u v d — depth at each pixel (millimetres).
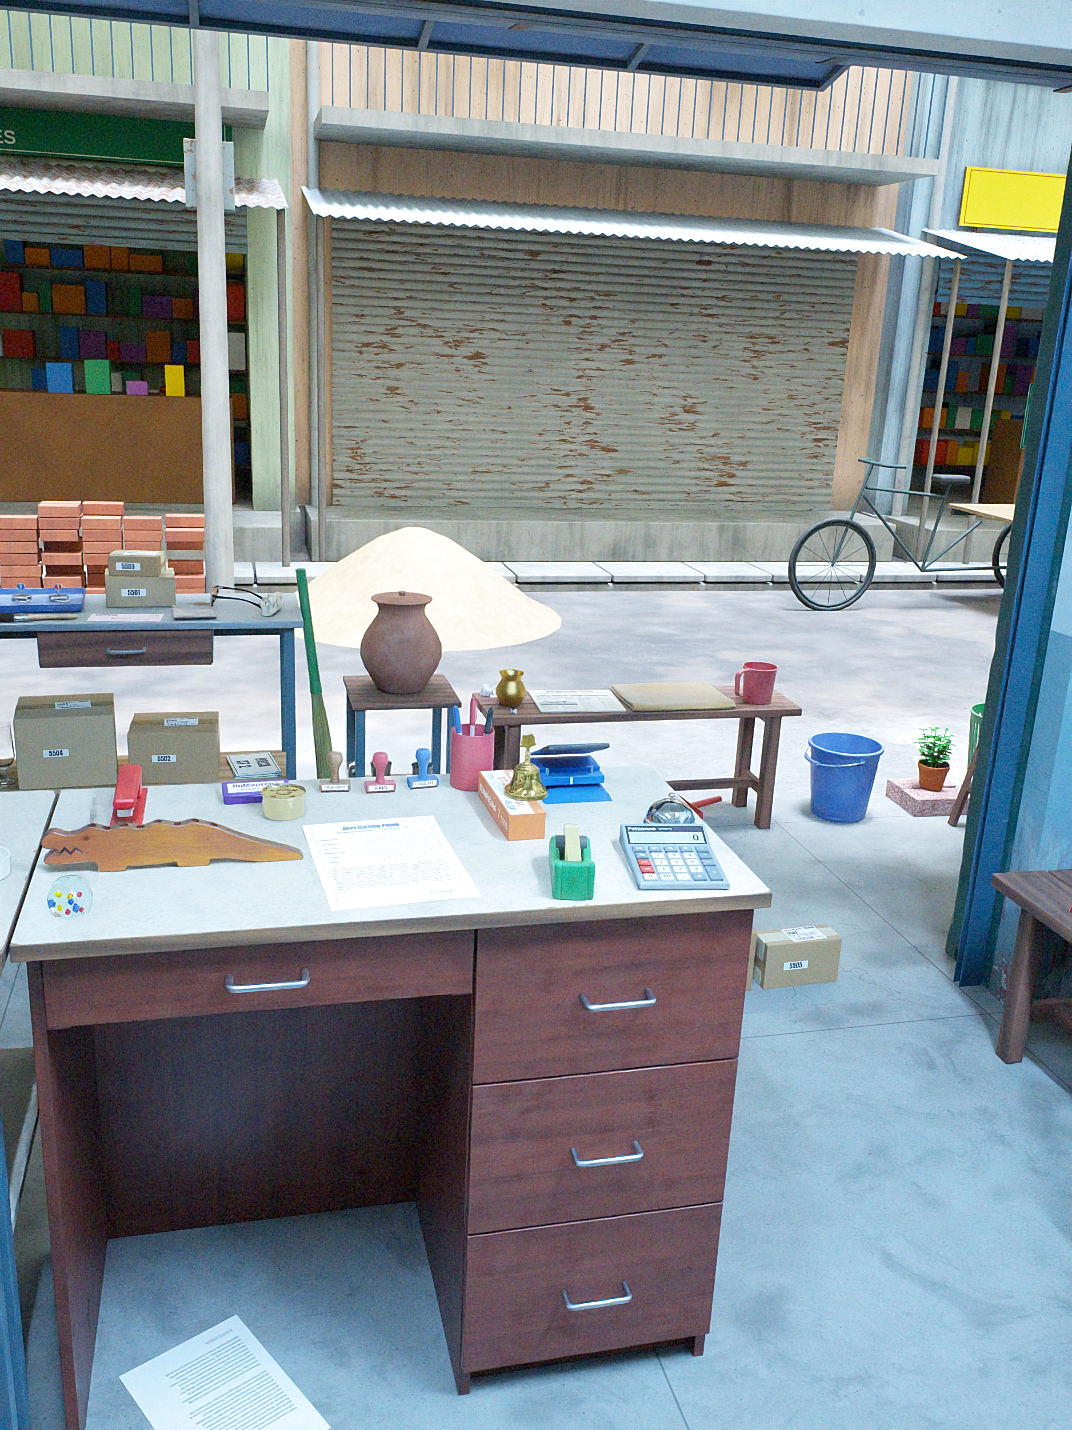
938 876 4039
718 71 3718
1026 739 3145
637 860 1832
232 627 3582
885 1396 2026
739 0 2277
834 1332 2152
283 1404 1958
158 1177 2277
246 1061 2249
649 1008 1832
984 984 3353
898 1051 3022
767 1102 2795
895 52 2568
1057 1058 3024
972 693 7265
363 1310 2153
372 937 1690
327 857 1835
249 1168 2317
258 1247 2287
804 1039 3055
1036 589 3030
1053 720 3032
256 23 3393
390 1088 2338
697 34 2484
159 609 3684
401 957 1709
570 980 1785
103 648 3526
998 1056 3015
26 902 1654
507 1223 1887
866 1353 2110
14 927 1613
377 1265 2257
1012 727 3133
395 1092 2343
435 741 4219
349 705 4109
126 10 3310
